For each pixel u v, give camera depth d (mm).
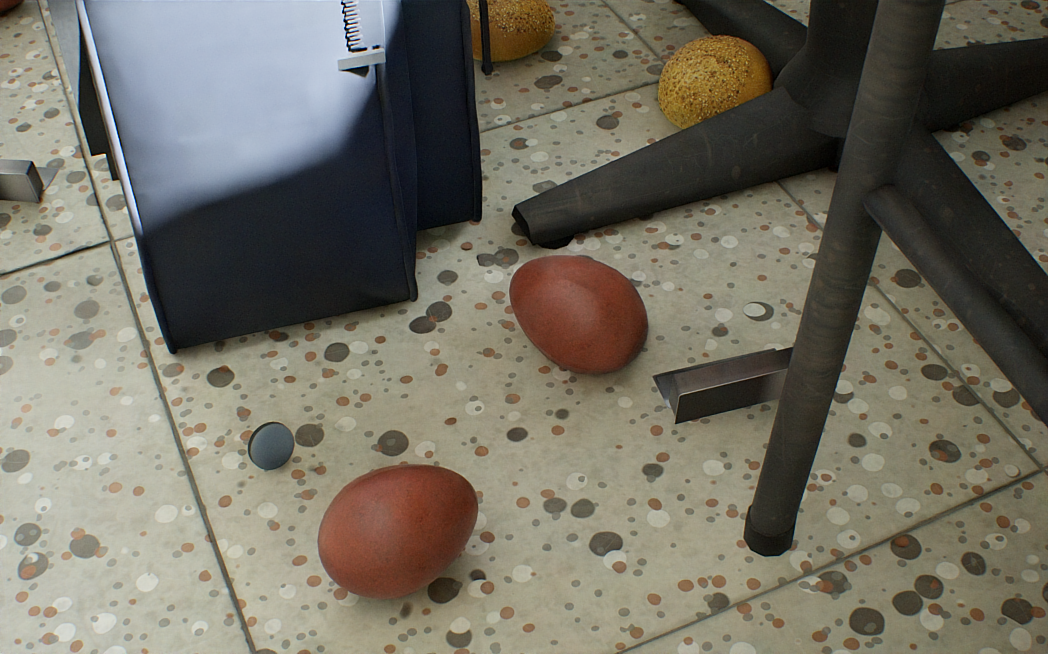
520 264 827
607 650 629
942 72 880
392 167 715
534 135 921
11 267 843
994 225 782
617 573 661
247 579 665
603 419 734
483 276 820
